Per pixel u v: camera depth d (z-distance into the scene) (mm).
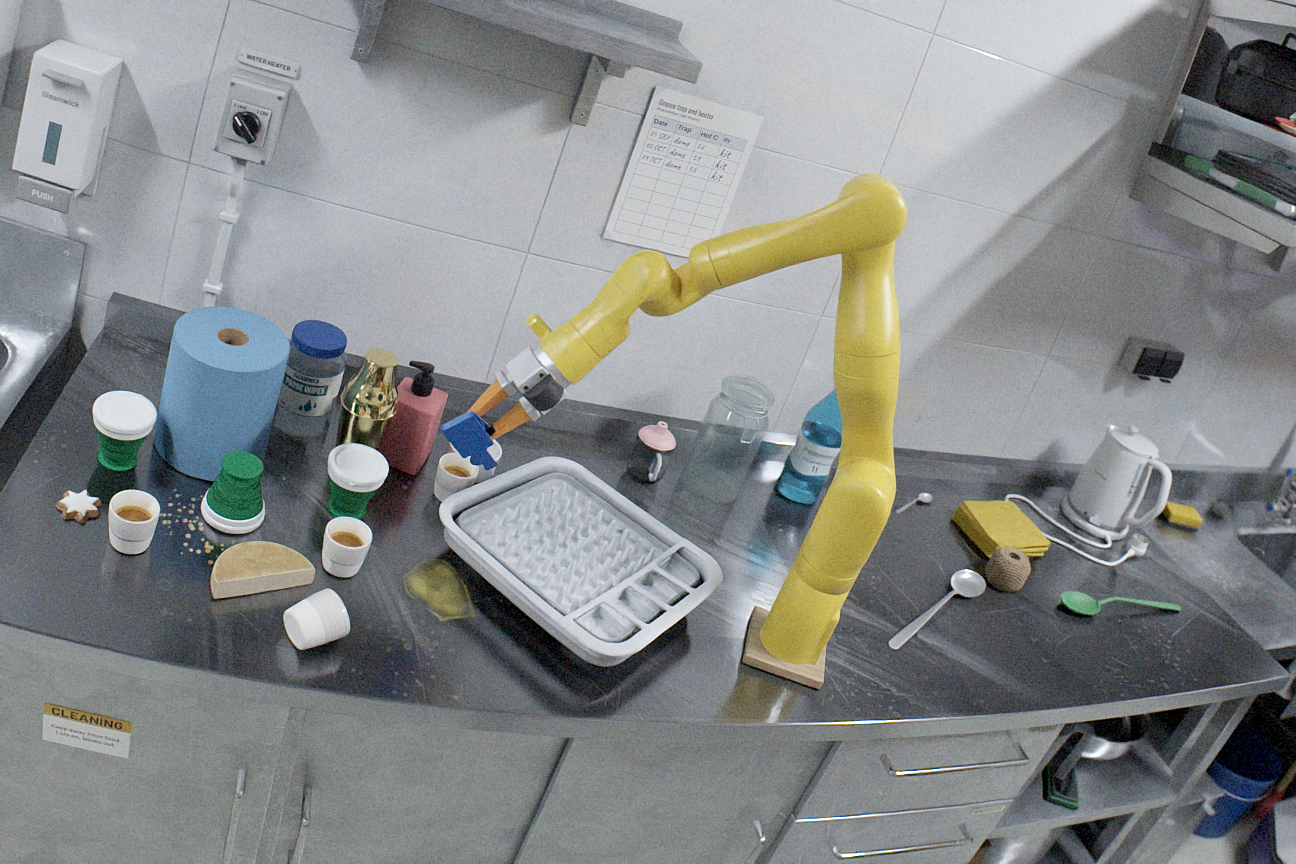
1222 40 1989
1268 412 2301
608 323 1214
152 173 1436
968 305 1923
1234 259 2133
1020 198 1907
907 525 1725
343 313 1567
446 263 1602
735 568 1438
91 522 1010
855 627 1369
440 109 1553
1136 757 1627
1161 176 1875
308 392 1390
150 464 1162
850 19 1725
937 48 1786
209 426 1169
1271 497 2350
